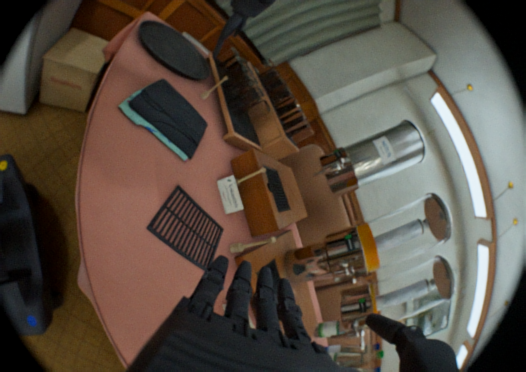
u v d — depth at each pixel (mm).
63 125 464
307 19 742
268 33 877
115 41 362
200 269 259
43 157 349
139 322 130
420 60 604
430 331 499
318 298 1008
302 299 489
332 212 1058
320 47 1007
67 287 307
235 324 56
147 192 229
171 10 517
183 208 283
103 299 109
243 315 65
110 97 196
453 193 663
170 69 363
